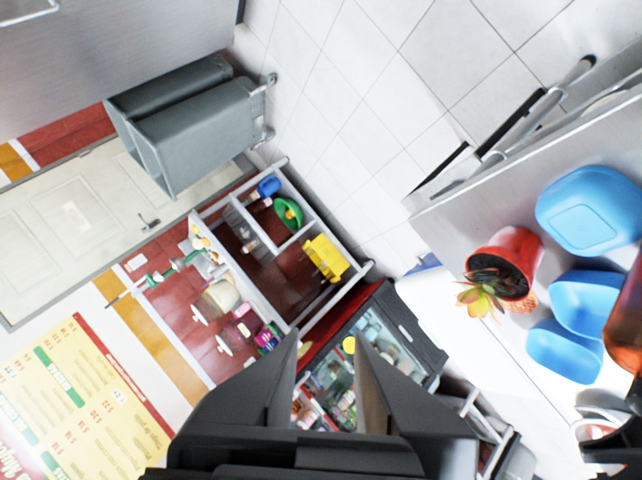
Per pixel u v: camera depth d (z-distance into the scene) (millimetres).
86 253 2469
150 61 1674
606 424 554
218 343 2579
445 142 1537
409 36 1372
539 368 651
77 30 1288
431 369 2316
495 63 1205
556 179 428
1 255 2303
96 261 2478
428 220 634
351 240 2644
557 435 2203
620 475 344
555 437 2231
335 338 2163
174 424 2345
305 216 2602
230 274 2351
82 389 2234
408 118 1605
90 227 2525
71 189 2561
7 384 2122
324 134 2125
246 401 99
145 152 2058
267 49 2045
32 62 1268
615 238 374
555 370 565
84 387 2240
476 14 1160
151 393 2355
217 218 2856
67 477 2085
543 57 1095
